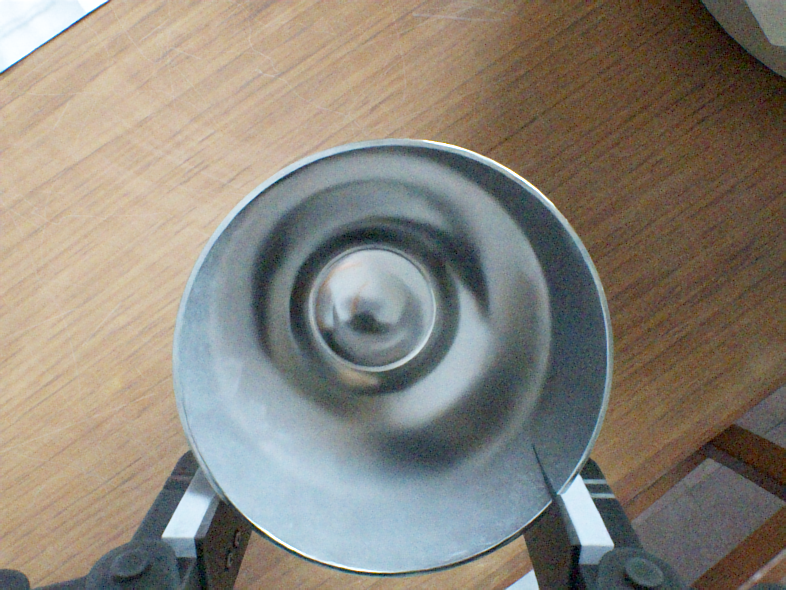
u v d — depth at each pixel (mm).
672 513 1013
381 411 170
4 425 192
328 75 194
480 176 98
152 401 195
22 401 192
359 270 197
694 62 203
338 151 91
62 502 195
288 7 191
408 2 194
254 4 190
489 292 150
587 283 98
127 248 192
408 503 116
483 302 157
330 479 121
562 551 91
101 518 196
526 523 97
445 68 196
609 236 204
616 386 207
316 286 196
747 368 211
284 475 112
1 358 191
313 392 164
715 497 1017
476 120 198
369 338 198
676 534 1015
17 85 186
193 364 96
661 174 204
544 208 95
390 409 171
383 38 194
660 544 1014
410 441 145
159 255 193
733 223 207
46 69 187
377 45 194
